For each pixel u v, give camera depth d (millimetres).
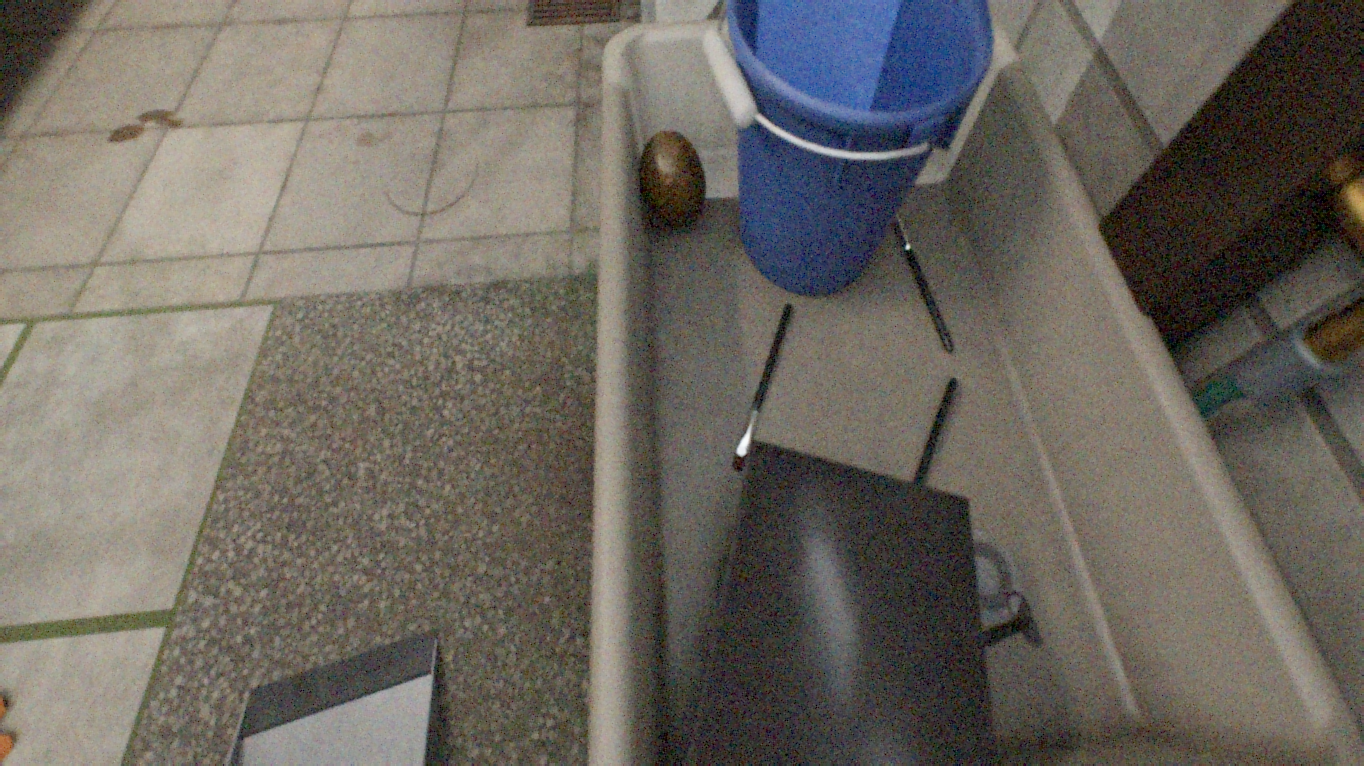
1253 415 379
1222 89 317
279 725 602
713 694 283
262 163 986
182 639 644
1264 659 299
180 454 743
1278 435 364
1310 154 275
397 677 622
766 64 496
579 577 678
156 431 758
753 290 533
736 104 367
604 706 273
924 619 306
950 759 262
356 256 895
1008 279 500
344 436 757
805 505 356
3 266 879
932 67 448
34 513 707
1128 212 386
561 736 604
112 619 653
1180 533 344
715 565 420
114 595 664
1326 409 339
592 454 749
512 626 653
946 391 476
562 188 966
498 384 795
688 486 447
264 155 994
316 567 681
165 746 597
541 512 714
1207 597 329
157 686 622
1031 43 586
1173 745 336
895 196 421
